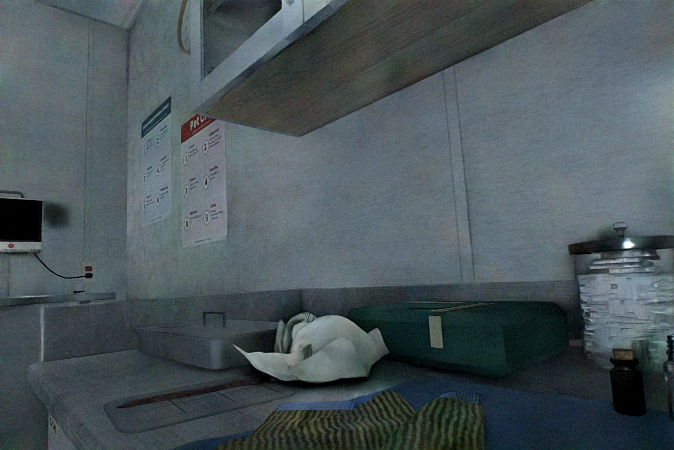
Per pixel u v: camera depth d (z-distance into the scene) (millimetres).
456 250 819
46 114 2270
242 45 826
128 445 331
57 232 2238
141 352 782
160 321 890
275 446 272
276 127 1128
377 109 992
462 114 820
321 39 721
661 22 585
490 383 454
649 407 348
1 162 2110
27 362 2079
